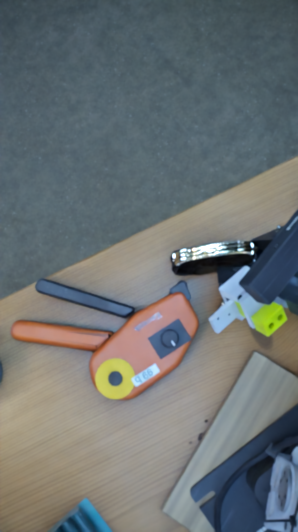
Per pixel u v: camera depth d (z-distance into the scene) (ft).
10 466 2.303
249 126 5.730
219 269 2.257
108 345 2.246
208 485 2.211
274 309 1.963
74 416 2.333
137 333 2.252
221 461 2.258
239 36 5.906
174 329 2.249
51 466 2.300
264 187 2.491
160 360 2.232
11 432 2.326
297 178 2.496
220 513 2.113
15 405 2.345
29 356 2.379
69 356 2.376
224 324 2.020
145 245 2.454
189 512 2.226
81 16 5.976
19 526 2.262
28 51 5.916
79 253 5.529
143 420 2.326
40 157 5.709
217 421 2.285
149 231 2.465
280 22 5.926
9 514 2.270
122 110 5.783
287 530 1.761
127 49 5.901
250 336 2.378
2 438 2.322
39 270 5.506
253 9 5.958
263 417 2.285
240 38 5.902
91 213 5.598
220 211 2.475
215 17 5.949
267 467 2.061
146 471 2.290
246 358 2.363
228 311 2.013
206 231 2.461
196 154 5.687
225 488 2.073
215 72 5.839
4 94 5.835
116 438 2.315
